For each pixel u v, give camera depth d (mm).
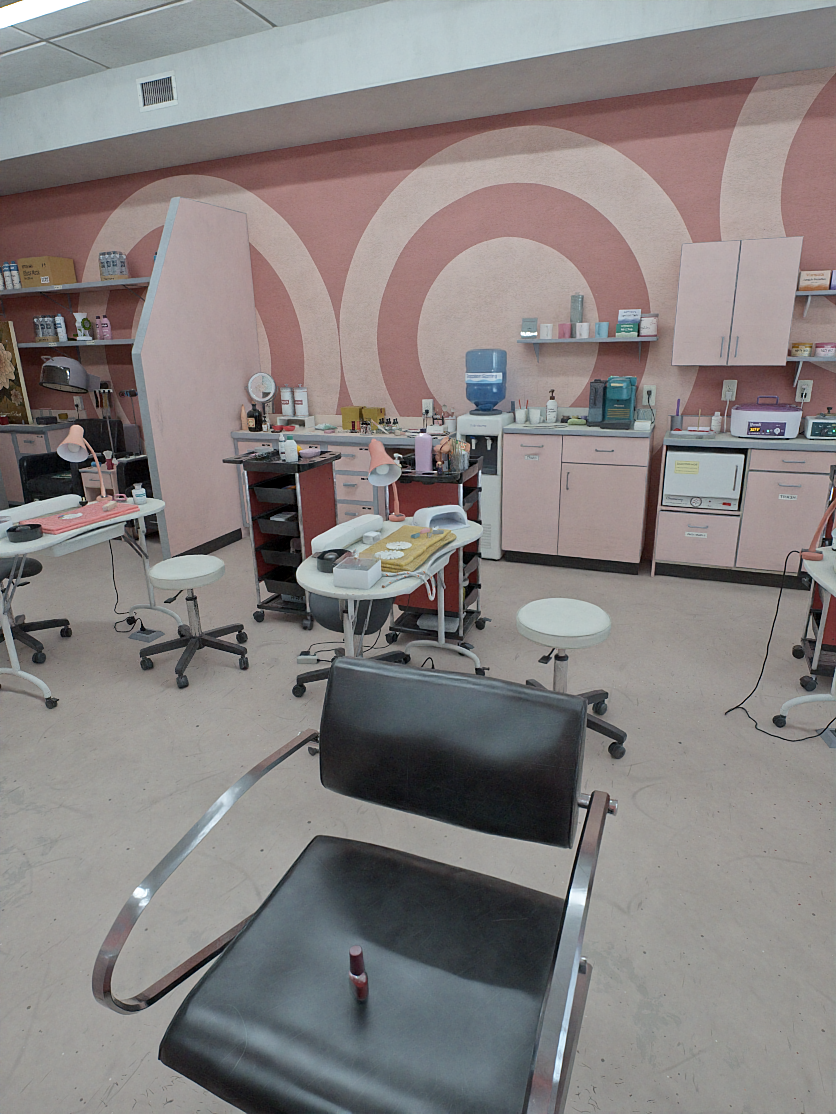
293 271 4697
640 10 2869
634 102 3602
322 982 946
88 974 1555
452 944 1010
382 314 4539
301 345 4852
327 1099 798
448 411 4569
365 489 4527
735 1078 1298
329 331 4732
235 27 3474
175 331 4182
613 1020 1421
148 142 4217
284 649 3205
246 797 2163
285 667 3027
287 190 4529
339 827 2020
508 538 4255
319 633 3371
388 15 3268
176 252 4118
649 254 3803
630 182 3728
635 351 3991
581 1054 1354
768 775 2200
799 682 2777
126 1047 1388
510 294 4171
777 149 3421
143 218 5044
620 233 3827
